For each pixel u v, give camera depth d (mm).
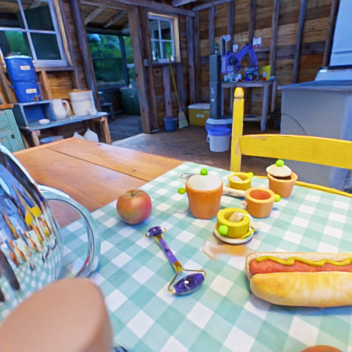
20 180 211
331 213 432
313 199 480
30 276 204
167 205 501
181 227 426
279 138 591
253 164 2588
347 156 513
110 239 409
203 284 309
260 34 4055
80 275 317
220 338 245
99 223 457
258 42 4023
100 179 661
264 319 260
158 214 471
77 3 2879
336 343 232
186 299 290
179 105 4493
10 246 188
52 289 85
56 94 3028
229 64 3541
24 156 929
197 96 5139
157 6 3794
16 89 2384
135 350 240
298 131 1622
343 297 248
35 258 209
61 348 66
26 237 202
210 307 278
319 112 1459
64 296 82
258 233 395
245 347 235
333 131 1422
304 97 1514
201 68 5008
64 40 2895
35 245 209
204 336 248
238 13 4171
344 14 2592
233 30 4321
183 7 4533
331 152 532
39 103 2739
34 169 779
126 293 304
